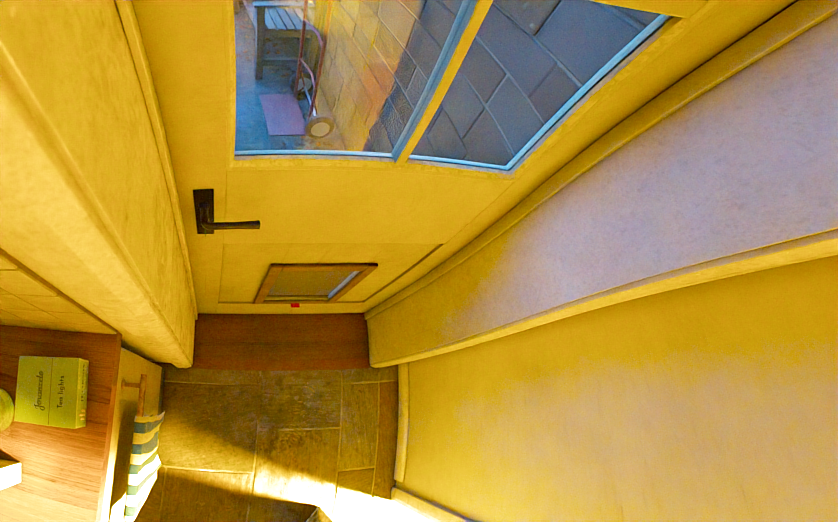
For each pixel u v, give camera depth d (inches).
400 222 22.26
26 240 9.31
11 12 4.29
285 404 50.02
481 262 20.03
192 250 34.37
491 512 14.15
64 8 6.14
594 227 6.90
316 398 48.46
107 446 25.19
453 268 25.17
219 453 50.37
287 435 47.74
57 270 11.60
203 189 23.59
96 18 8.23
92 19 7.90
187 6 10.88
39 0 5.08
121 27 11.03
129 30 11.31
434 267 28.71
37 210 7.58
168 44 12.90
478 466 18.79
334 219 24.27
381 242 26.17
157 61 13.92
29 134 5.61
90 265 10.83
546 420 11.40
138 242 12.98
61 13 6.02
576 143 6.97
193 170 21.73
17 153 5.89
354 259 31.52
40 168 6.42
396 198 19.51
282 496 43.53
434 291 29.15
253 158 20.23
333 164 18.46
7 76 4.77
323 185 20.47
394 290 37.86
